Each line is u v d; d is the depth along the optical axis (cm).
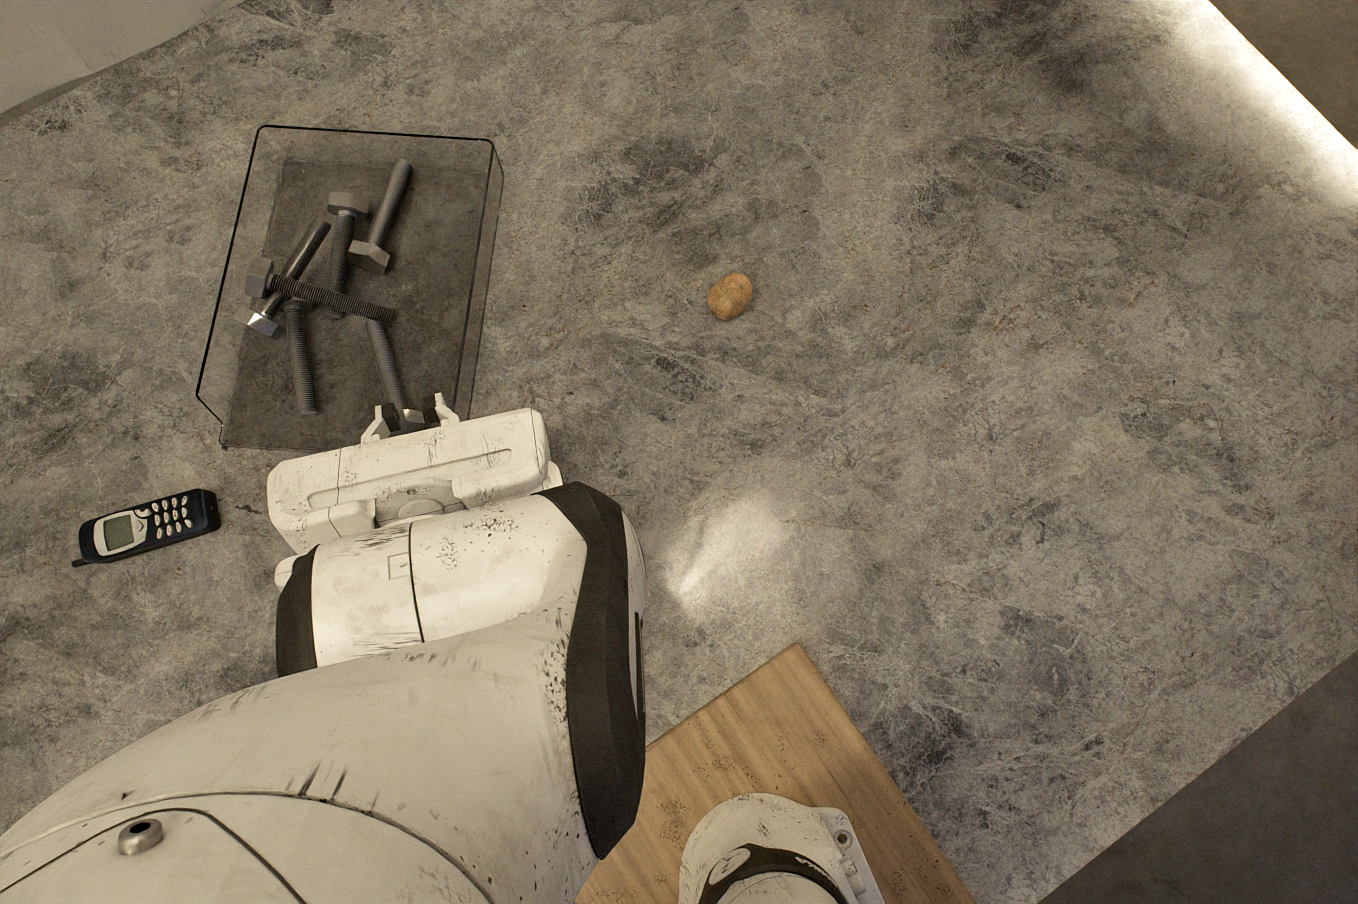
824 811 63.7
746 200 79.7
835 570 70.8
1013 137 81.3
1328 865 147.5
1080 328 76.3
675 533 71.7
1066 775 66.6
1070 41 84.0
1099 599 70.1
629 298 77.2
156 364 75.8
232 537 71.8
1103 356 75.6
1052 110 82.0
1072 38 84.1
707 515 72.1
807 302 77.0
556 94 82.8
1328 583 70.3
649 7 85.3
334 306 72.1
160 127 82.0
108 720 68.0
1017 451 73.4
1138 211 79.2
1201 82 82.8
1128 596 70.2
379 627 32.6
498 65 83.6
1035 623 69.6
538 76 83.3
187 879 9.9
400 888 11.4
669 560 71.1
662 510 72.2
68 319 76.9
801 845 56.5
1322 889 146.6
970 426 74.0
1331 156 80.6
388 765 14.0
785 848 55.5
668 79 83.1
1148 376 75.1
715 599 70.3
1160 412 74.2
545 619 23.2
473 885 13.0
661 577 70.7
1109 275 77.6
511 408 74.6
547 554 34.3
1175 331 76.1
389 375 72.7
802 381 75.1
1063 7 85.1
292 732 14.0
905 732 67.5
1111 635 69.4
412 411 71.2
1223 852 148.1
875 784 65.0
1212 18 84.6
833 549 71.3
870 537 71.5
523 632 21.6
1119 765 66.8
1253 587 70.3
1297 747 152.5
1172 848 148.2
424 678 17.6
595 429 74.1
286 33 84.7
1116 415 74.2
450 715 16.5
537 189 80.1
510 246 78.6
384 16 85.2
